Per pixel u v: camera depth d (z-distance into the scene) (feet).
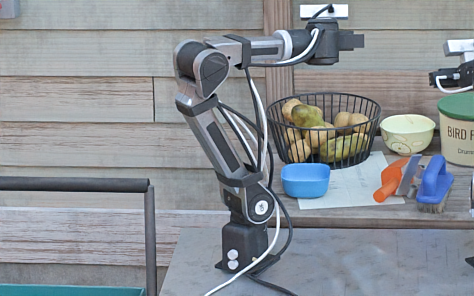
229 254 8.177
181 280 8.163
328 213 8.992
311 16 8.545
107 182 9.030
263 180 9.572
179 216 11.078
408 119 10.067
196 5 10.526
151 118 10.881
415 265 8.228
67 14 10.688
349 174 9.606
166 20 10.589
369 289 7.956
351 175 9.587
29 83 10.949
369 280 8.064
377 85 10.302
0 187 9.137
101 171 11.128
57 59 10.829
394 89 10.294
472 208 7.997
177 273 8.254
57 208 11.249
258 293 7.964
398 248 8.460
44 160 11.134
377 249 8.459
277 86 10.291
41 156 11.129
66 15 10.691
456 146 9.621
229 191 8.179
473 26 10.271
